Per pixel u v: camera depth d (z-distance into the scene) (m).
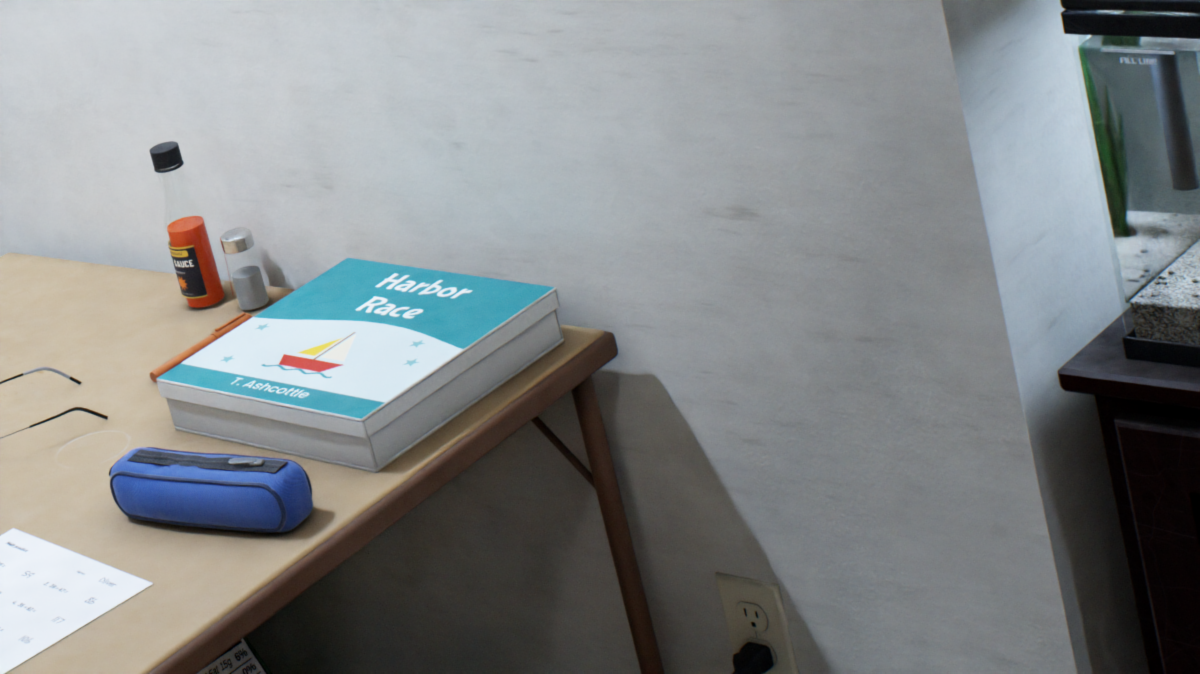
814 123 2.633
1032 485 2.623
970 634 2.739
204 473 2.685
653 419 2.911
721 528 2.905
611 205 2.839
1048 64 2.602
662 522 2.958
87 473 2.879
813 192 2.664
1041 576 2.656
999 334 2.584
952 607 2.741
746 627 2.924
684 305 2.824
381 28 2.962
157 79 3.231
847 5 2.559
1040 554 2.647
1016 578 2.676
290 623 3.444
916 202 2.590
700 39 2.685
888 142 2.586
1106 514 2.693
